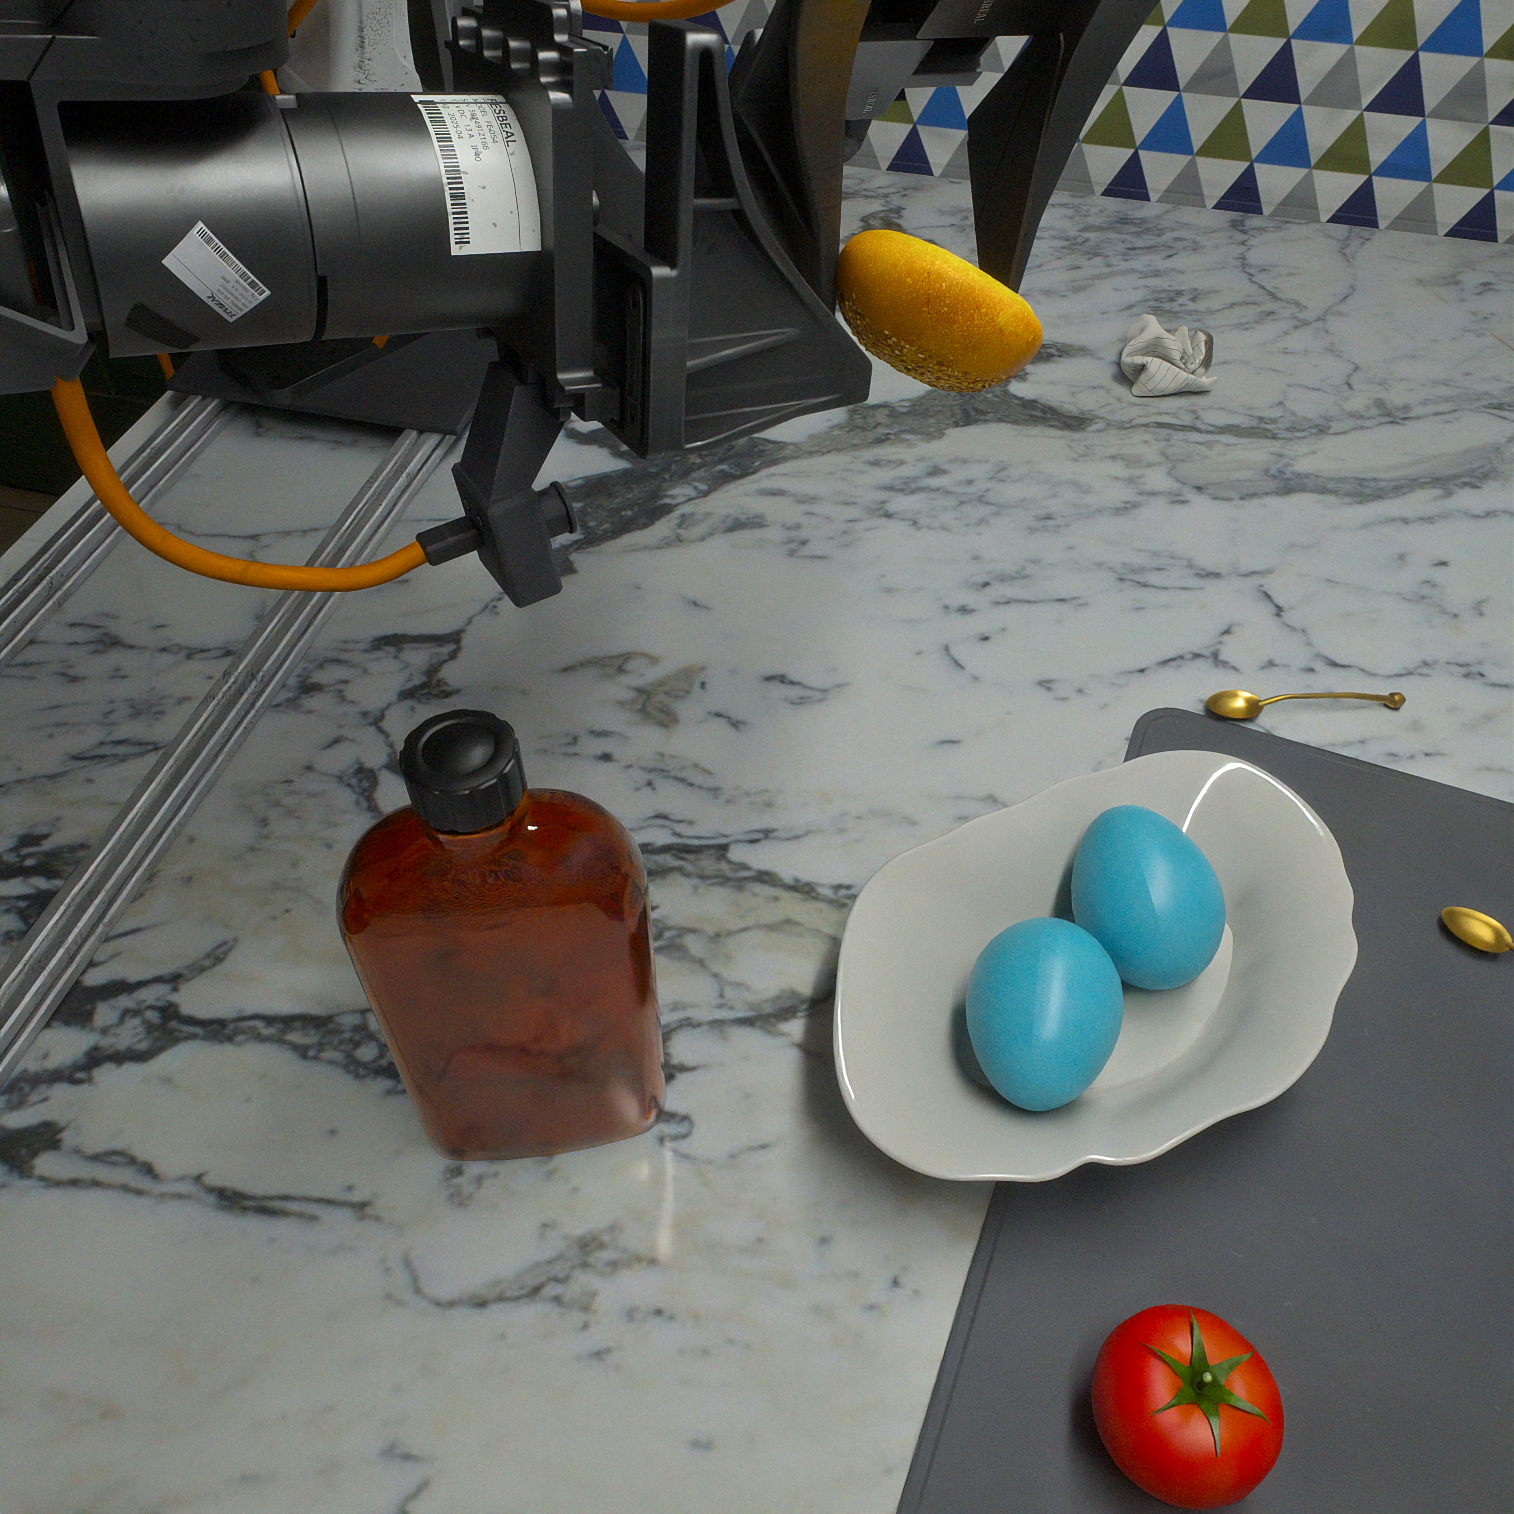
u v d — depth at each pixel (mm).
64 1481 411
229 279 288
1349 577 718
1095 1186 478
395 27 666
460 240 308
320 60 665
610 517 746
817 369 367
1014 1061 454
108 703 642
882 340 403
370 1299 450
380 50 667
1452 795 608
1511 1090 506
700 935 553
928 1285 455
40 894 564
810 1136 492
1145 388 830
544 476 772
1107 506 759
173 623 682
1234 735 633
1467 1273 458
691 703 646
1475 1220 471
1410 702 652
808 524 744
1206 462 789
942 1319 448
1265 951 516
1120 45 382
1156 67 953
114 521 717
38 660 662
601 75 295
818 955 547
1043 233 987
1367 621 693
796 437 802
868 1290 454
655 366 319
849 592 704
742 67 393
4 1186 476
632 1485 412
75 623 681
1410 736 636
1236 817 549
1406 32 899
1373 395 841
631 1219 470
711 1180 480
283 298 298
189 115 281
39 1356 436
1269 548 734
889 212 1008
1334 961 494
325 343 802
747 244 333
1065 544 734
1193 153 991
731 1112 499
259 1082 505
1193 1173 482
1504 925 559
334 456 784
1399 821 597
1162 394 834
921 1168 434
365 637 676
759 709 644
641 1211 472
